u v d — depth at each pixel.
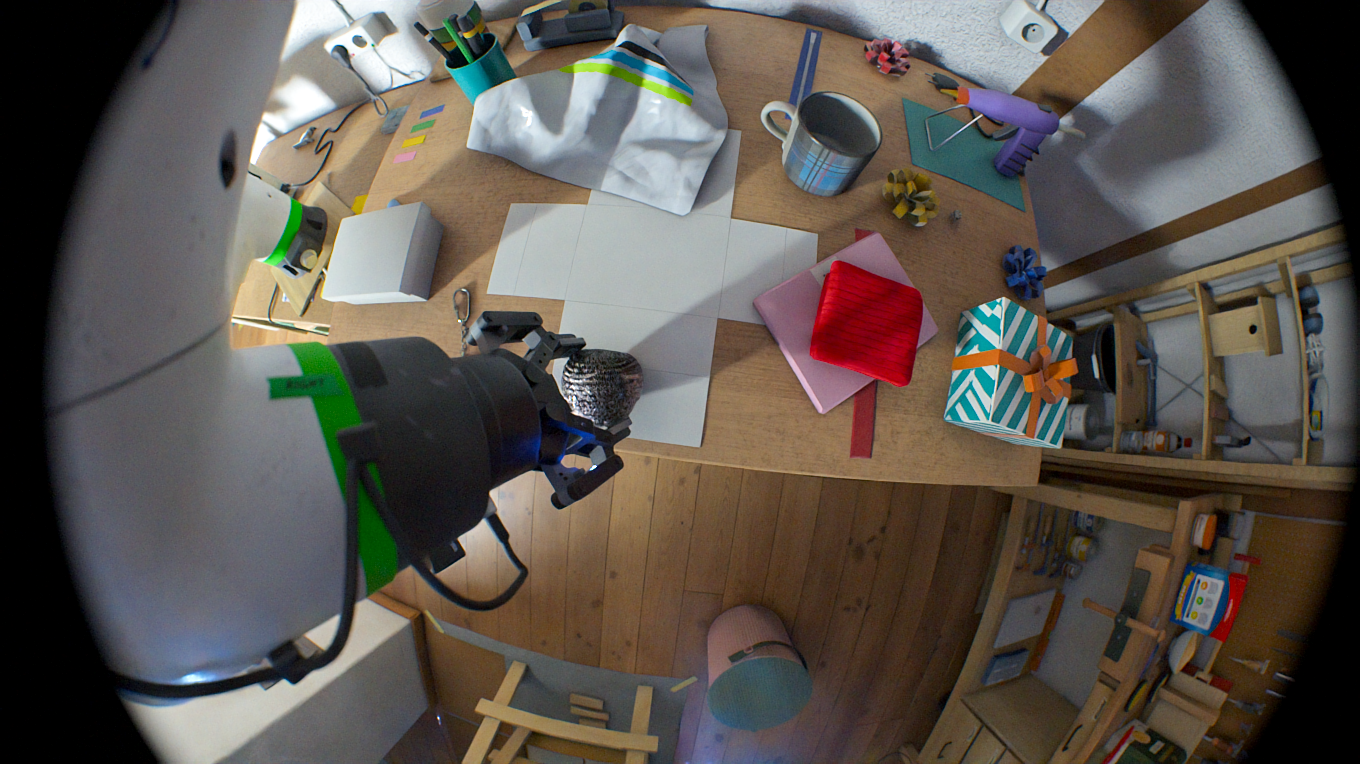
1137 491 0.738
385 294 0.297
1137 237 0.527
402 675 0.914
